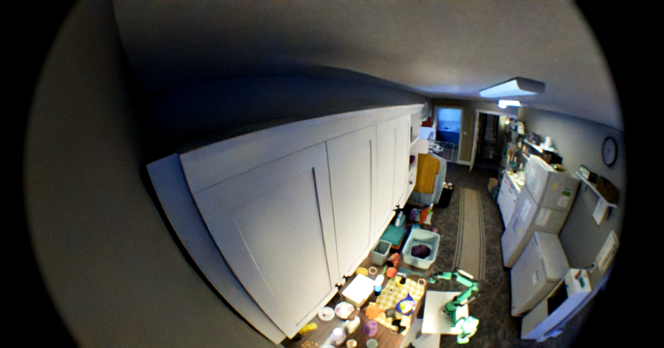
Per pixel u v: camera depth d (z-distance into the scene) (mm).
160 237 148
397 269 1229
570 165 682
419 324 1313
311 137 410
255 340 255
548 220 902
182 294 109
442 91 1952
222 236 283
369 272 1258
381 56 495
